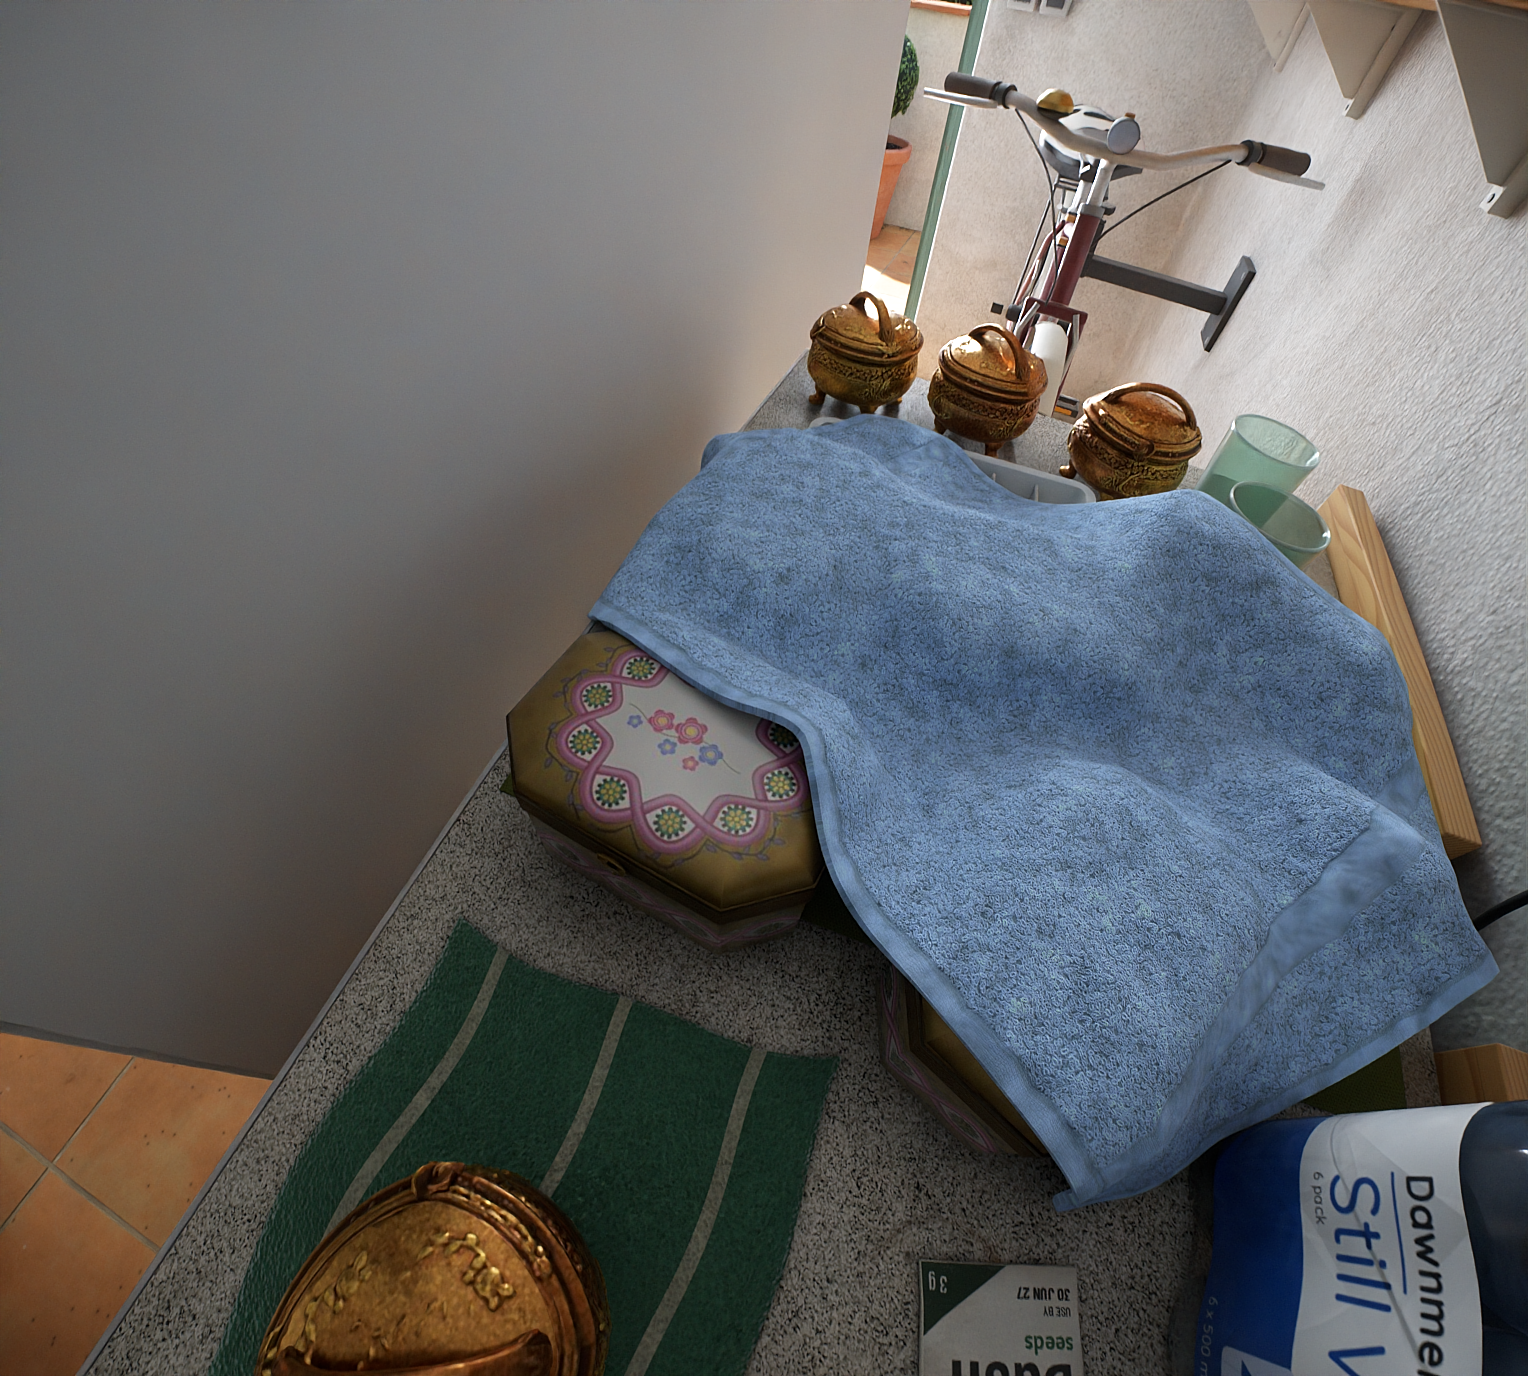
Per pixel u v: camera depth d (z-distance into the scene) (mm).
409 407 341
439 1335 167
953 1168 279
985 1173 278
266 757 331
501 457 434
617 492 613
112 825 258
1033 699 352
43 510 198
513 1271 183
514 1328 173
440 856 351
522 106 323
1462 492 472
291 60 214
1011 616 351
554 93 339
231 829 322
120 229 189
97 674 234
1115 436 509
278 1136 266
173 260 207
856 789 289
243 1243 241
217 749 300
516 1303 177
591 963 325
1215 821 307
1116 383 1981
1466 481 471
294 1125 269
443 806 519
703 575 362
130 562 232
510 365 405
